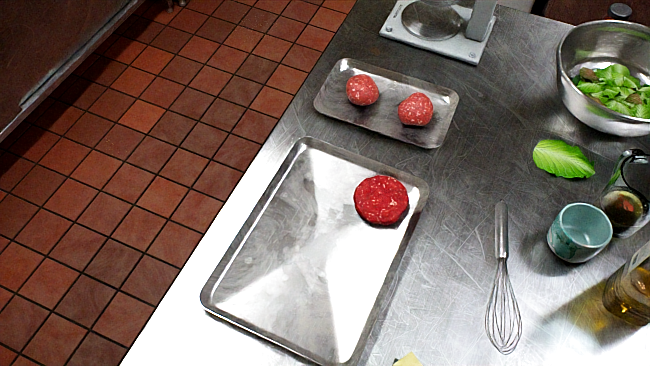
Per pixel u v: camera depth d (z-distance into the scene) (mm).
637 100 1037
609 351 810
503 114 1077
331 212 933
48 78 2064
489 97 1102
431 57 1166
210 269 869
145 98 2287
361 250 892
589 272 883
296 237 903
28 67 1951
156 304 1771
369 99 1050
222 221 921
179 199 2004
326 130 1042
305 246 894
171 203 1993
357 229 915
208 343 801
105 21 2239
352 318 826
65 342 1692
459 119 1066
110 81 2339
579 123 1068
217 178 2062
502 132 1050
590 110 968
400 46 1183
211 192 2025
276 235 905
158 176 2060
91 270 1833
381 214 917
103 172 2065
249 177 974
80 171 2064
